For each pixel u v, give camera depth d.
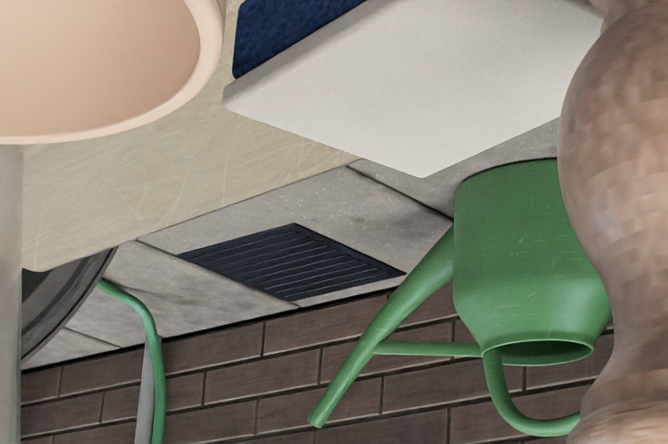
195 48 0.348
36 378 2.809
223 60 0.455
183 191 0.546
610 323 2.021
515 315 1.810
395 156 0.433
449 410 2.158
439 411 2.166
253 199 2.024
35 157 0.528
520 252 1.815
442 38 0.371
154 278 2.326
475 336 1.869
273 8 0.406
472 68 0.383
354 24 0.370
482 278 1.837
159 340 2.576
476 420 2.118
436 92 0.396
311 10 0.390
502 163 1.869
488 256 1.839
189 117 0.492
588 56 0.296
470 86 0.392
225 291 2.357
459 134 0.418
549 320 1.796
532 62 0.378
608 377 0.273
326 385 2.329
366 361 1.977
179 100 0.355
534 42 0.369
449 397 2.162
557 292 1.791
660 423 0.257
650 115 0.276
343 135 0.423
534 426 1.797
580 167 0.288
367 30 0.370
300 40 0.391
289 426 2.350
